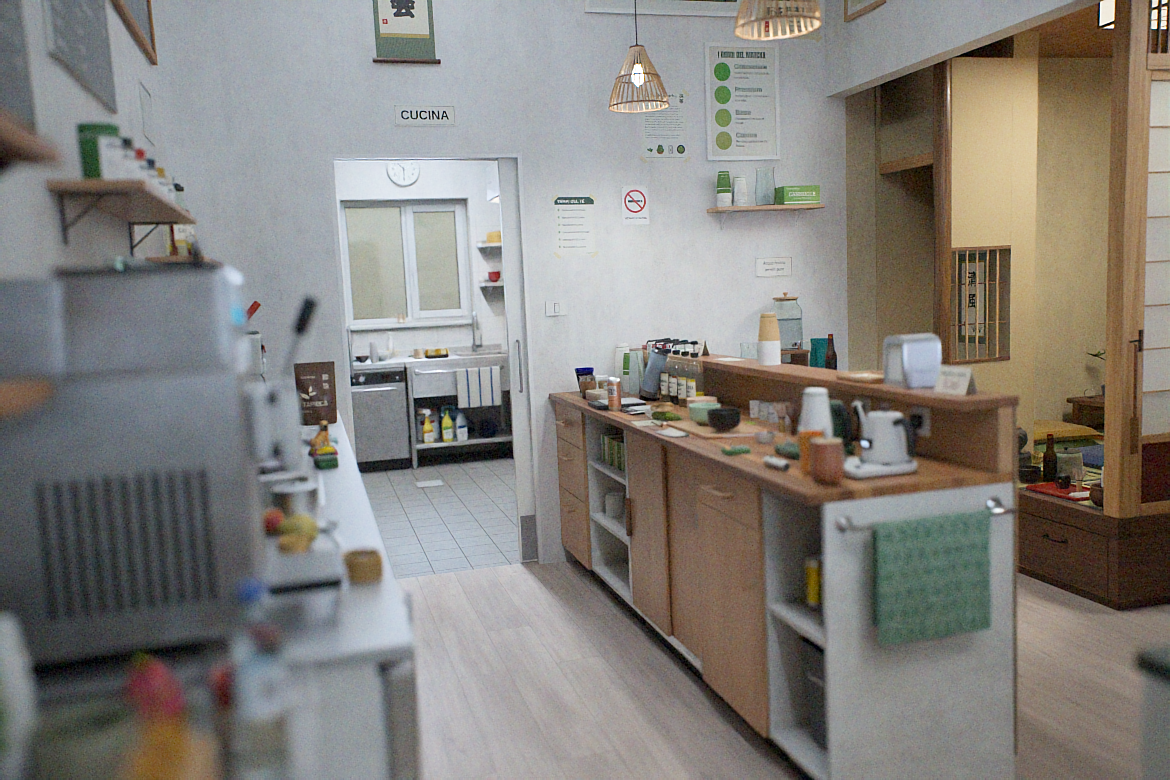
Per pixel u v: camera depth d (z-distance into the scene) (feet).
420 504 21.894
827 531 8.161
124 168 8.143
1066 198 19.043
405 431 26.004
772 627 9.369
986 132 16.351
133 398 4.817
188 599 4.981
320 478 9.712
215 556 4.997
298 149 15.007
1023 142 16.567
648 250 16.754
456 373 26.014
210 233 14.774
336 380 15.499
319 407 13.773
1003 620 8.750
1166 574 13.392
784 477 8.786
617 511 14.785
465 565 16.901
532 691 11.539
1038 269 19.027
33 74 7.184
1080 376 19.552
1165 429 13.275
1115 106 12.646
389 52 15.226
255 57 14.716
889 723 8.516
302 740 4.042
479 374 26.124
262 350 12.636
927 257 18.260
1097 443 17.909
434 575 16.398
